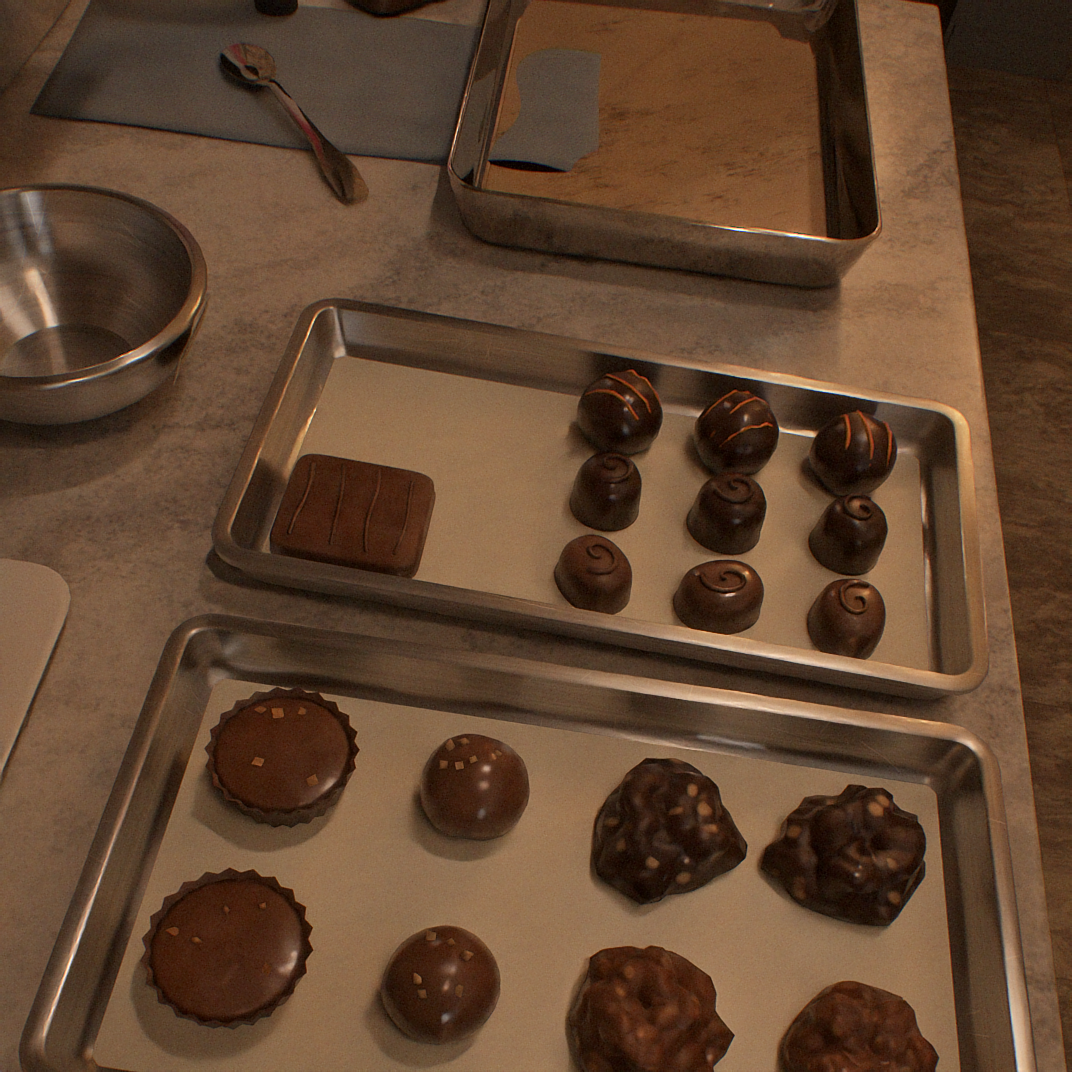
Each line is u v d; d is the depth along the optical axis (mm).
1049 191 2270
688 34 692
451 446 488
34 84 620
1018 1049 342
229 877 357
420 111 630
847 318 562
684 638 416
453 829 375
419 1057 347
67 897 371
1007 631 461
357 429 490
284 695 394
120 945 358
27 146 589
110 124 605
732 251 550
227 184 584
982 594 439
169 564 448
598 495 455
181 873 373
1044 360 1983
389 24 678
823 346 549
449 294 550
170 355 460
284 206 578
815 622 441
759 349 545
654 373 502
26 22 619
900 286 579
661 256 559
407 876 379
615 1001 340
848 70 642
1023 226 2197
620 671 436
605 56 671
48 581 423
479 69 602
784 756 414
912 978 372
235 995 335
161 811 383
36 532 452
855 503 456
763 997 365
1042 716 1567
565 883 382
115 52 639
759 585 438
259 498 454
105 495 465
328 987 356
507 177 597
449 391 507
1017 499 1792
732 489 455
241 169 592
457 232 576
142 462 476
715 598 432
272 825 382
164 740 387
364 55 657
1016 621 1656
